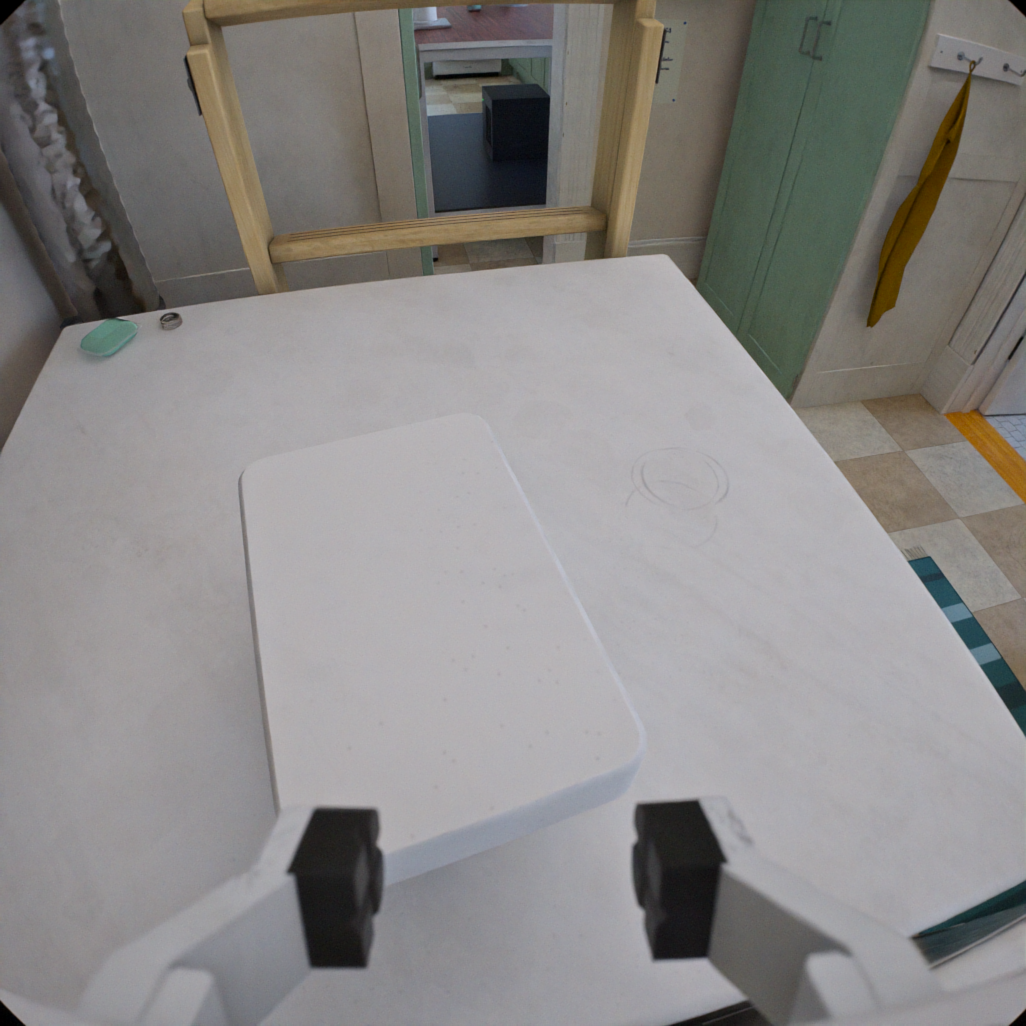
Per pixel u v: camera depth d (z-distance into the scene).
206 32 0.467
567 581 0.263
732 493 0.460
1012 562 1.631
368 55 0.735
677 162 2.252
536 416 0.516
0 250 0.615
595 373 0.557
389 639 0.242
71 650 0.365
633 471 0.474
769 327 2.058
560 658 0.237
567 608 0.252
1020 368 1.893
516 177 2.803
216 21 0.475
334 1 0.471
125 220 0.675
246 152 0.586
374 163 0.842
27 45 0.477
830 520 0.443
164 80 0.699
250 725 0.338
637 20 0.527
